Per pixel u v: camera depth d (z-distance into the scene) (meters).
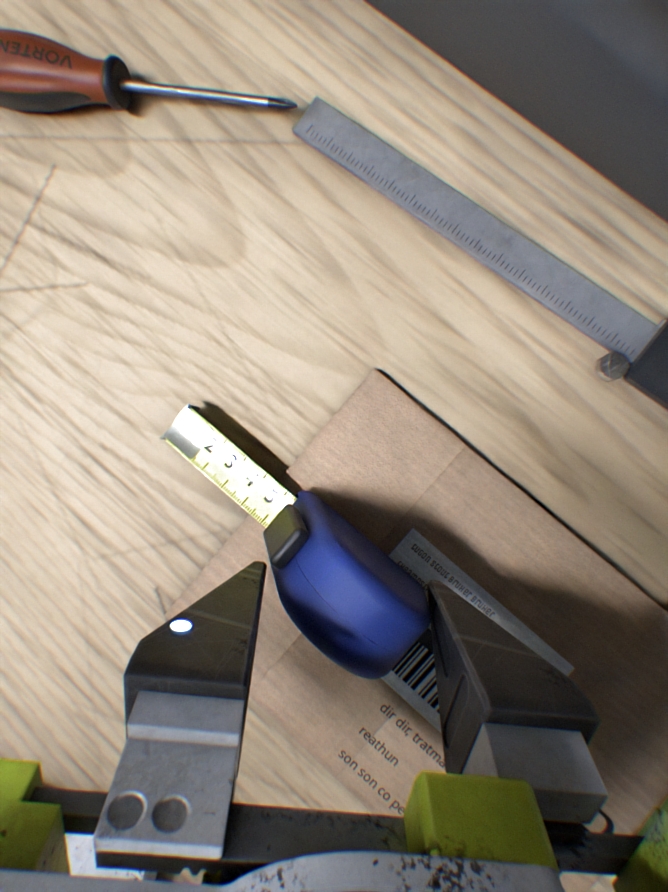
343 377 0.216
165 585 0.223
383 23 0.218
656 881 0.112
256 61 0.224
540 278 0.203
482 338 0.210
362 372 0.215
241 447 0.221
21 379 0.234
